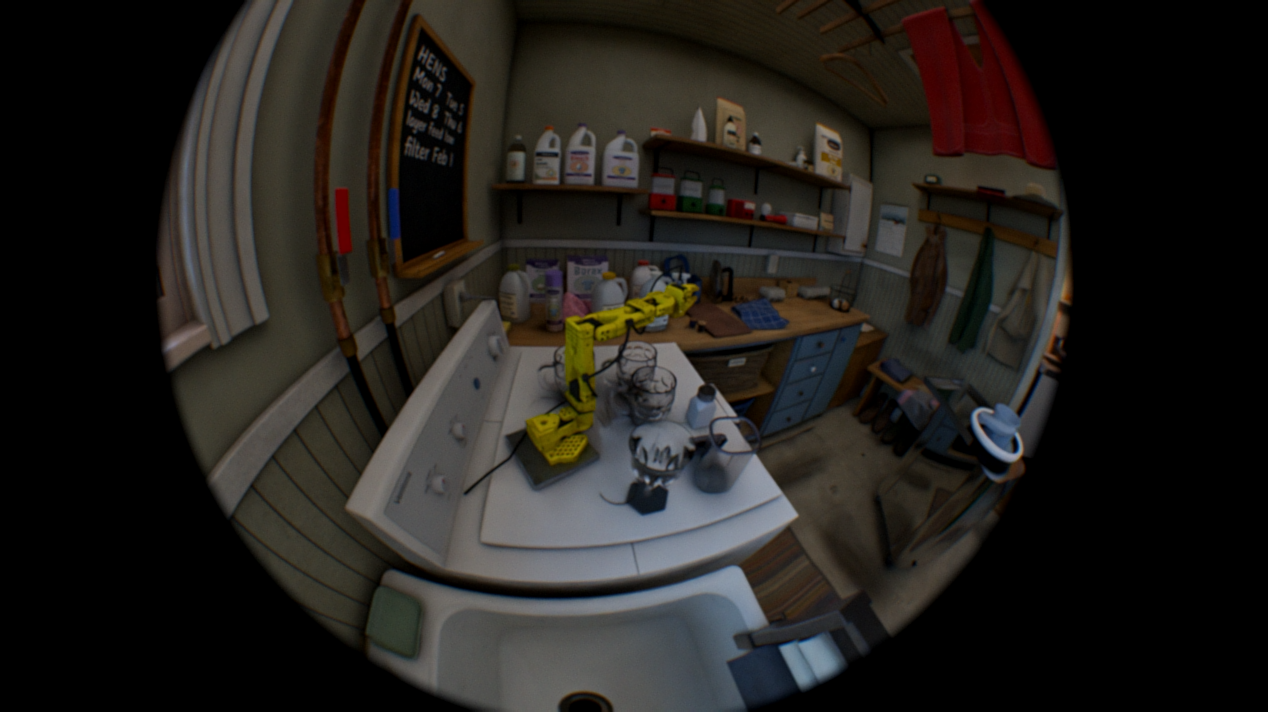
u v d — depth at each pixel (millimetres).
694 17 870
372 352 316
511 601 166
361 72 207
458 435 358
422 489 223
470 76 588
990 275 500
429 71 387
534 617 162
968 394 422
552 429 386
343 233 197
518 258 1286
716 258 1462
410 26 266
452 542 212
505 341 776
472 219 840
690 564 229
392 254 315
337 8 95
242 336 78
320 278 190
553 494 332
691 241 1416
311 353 184
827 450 1145
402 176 394
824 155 1243
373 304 337
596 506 317
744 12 741
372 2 147
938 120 251
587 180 1082
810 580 404
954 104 181
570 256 1209
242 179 66
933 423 485
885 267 1469
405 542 140
